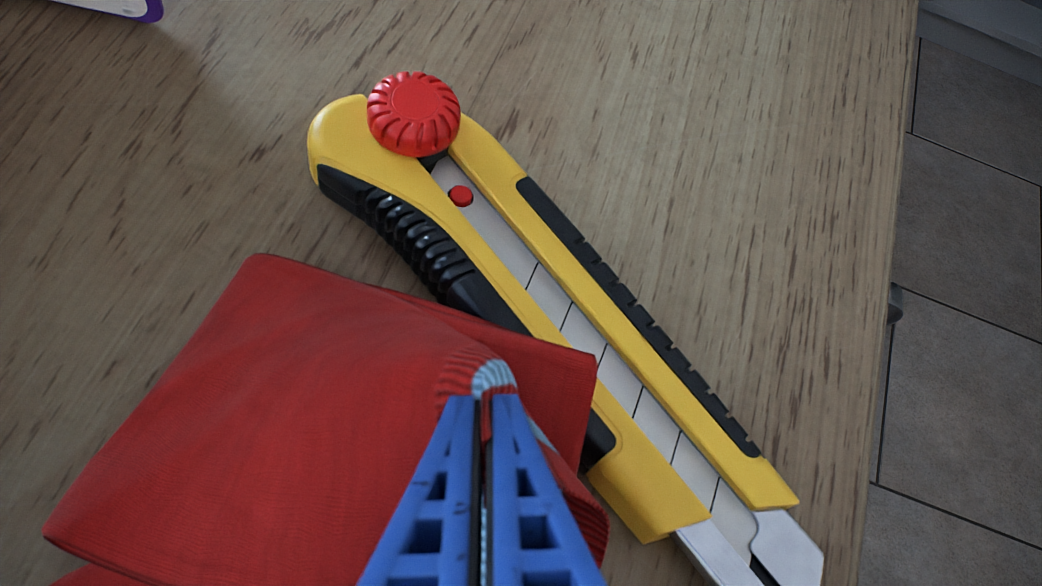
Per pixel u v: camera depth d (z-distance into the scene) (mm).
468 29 257
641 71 263
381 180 201
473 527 97
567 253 203
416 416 136
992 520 1052
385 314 169
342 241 212
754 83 271
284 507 145
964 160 1366
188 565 146
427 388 134
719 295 227
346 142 205
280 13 244
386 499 140
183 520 150
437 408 135
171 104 221
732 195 245
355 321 167
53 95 215
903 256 1237
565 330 197
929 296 1210
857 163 262
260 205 212
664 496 177
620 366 195
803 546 181
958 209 1308
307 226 212
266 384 161
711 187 245
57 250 195
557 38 262
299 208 214
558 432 176
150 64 226
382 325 161
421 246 196
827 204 251
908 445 1080
